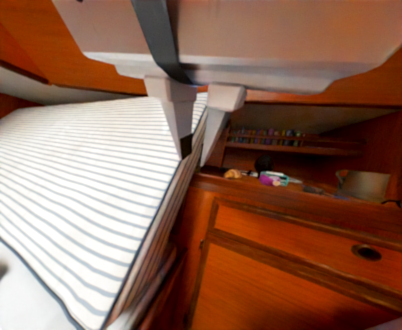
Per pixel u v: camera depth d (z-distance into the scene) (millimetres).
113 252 154
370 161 507
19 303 166
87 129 359
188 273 338
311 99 463
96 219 182
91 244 163
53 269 162
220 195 306
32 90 686
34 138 419
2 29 437
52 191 243
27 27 435
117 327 158
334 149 577
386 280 194
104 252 155
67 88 603
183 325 344
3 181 311
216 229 292
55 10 398
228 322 285
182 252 321
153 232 173
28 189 266
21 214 228
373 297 198
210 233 313
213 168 747
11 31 447
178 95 52
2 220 236
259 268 261
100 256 153
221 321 291
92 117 400
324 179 727
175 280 272
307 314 231
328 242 220
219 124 52
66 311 137
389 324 144
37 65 522
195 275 330
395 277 190
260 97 495
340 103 450
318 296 225
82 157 281
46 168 297
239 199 289
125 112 357
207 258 305
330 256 219
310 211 225
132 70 52
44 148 359
